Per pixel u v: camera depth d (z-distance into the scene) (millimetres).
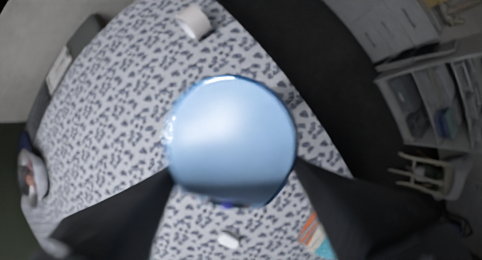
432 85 827
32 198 307
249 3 1189
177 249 474
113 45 366
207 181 78
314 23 1275
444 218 1595
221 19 403
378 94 1433
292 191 489
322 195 65
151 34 382
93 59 360
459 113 824
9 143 520
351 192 58
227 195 80
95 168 411
